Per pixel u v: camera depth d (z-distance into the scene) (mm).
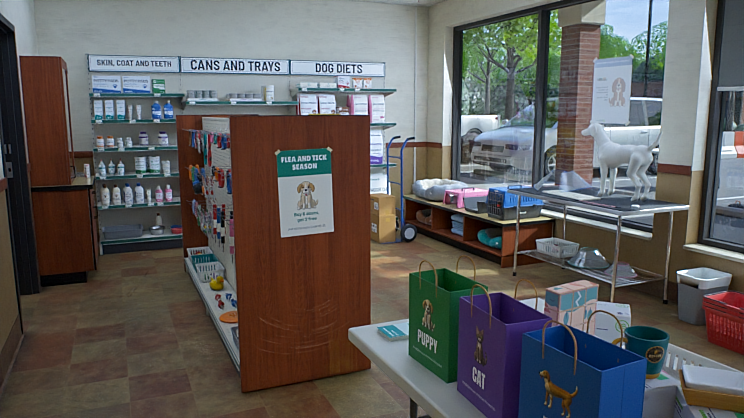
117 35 6029
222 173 3561
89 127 6058
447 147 7357
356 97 6823
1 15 3791
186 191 5109
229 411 2795
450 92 7254
